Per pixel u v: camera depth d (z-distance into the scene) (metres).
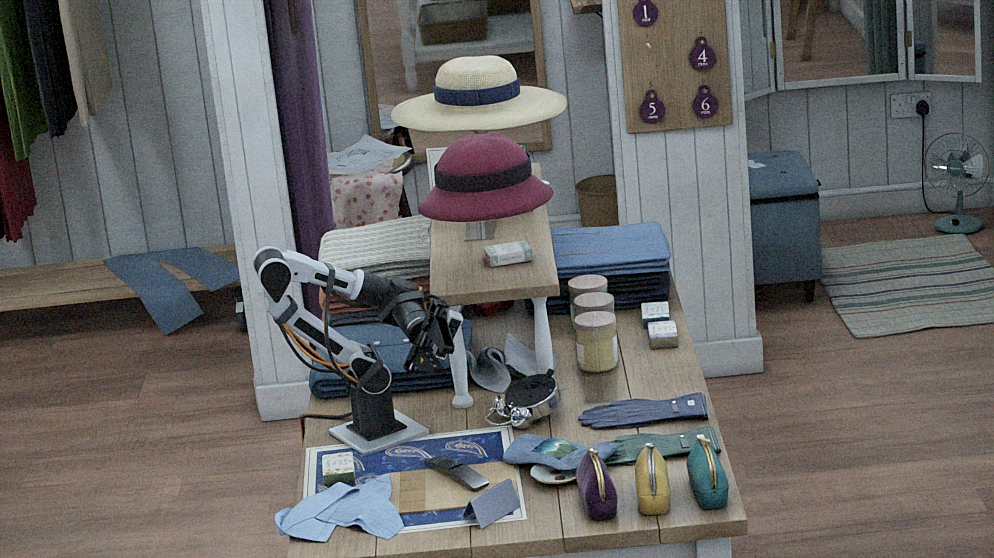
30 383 6.393
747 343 5.879
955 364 5.845
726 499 3.455
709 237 5.759
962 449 5.329
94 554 5.242
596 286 4.208
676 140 5.639
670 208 5.722
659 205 5.715
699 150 5.652
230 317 6.765
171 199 7.004
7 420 6.131
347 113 6.900
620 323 4.287
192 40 6.777
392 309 3.743
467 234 4.144
